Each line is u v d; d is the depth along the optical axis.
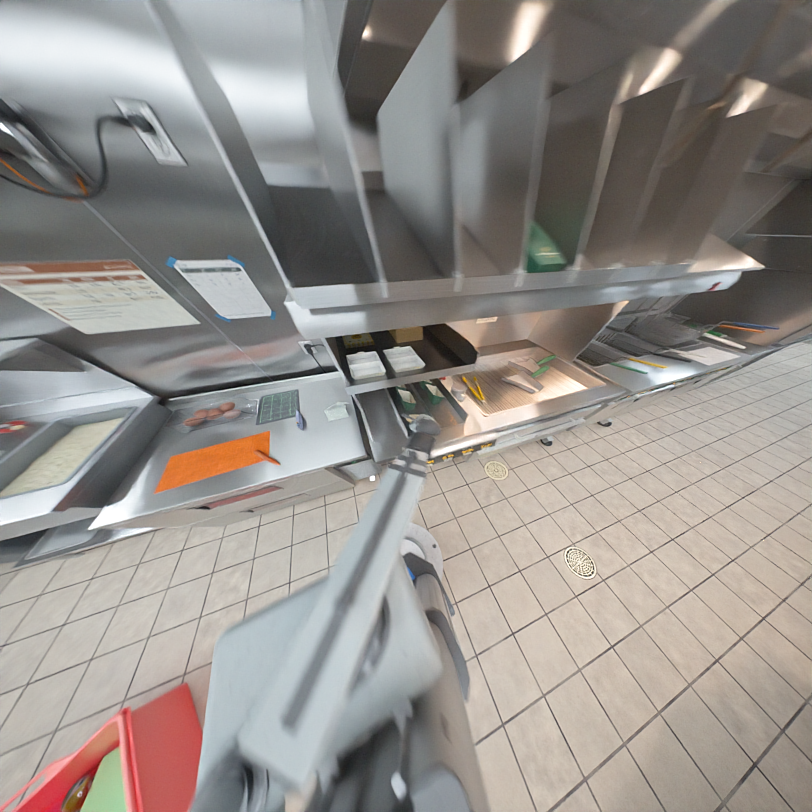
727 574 1.142
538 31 0.494
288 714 0.227
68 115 0.487
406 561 1.071
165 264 0.741
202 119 0.542
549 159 0.406
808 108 0.822
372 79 0.473
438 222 0.363
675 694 0.847
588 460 1.691
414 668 0.331
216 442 0.987
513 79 0.299
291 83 0.539
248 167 0.318
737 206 1.336
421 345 0.941
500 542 1.249
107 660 0.902
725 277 0.712
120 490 0.808
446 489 1.497
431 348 0.919
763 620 1.009
